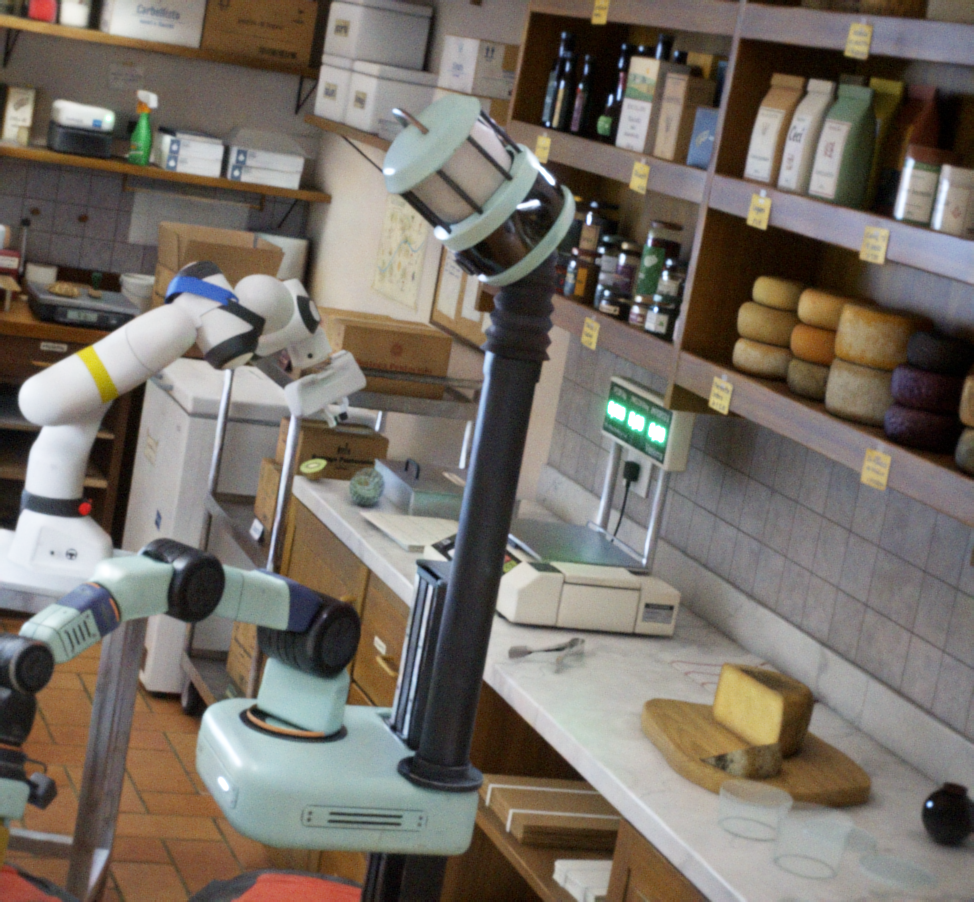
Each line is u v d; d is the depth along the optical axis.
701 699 3.860
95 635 2.157
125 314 6.795
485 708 4.059
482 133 2.202
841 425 3.547
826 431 3.589
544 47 5.070
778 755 3.398
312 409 4.877
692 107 4.346
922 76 3.898
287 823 2.297
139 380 4.410
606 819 3.899
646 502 4.778
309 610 2.380
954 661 3.623
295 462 5.931
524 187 2.199
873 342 3.628
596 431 5.065
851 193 3.741
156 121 7.321
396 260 6.573
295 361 4.902
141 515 6.599
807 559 4.105
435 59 6.440
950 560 3.664
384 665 4.301
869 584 3.893
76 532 4.474
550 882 3.657
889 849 3.245
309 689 2.433
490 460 2.289
